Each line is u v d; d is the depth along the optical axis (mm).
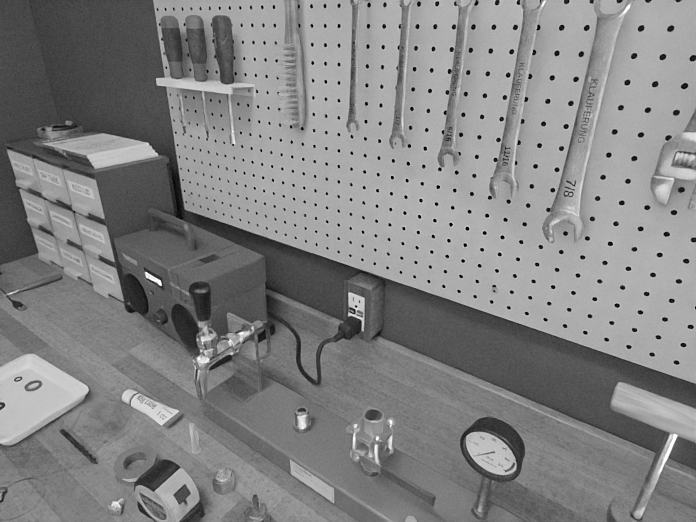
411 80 637
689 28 450
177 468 577
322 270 907
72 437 704
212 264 848
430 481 602
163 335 949
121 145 1008
